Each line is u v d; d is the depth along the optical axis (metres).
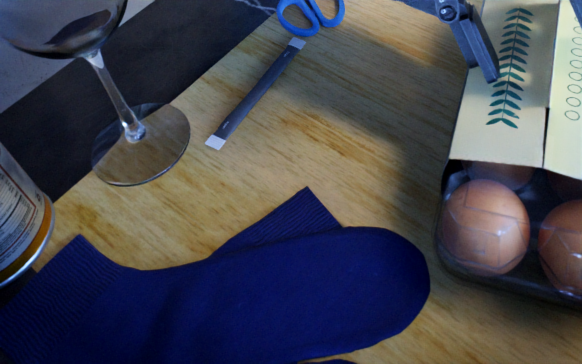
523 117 0.331
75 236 0.399
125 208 0.409
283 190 0.401
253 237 0.377
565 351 0.311
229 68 0.490
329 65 0.476
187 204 0.404
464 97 0.353
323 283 0.348
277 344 0.329
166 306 0.353
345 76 0.465
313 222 0.379
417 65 0.463
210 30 0.528
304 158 0.417
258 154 0.425
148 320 0.350
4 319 0.365
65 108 0.485
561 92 0.339
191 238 0.386
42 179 0.438
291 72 0.477
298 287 0.349
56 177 0.437
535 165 0.307
